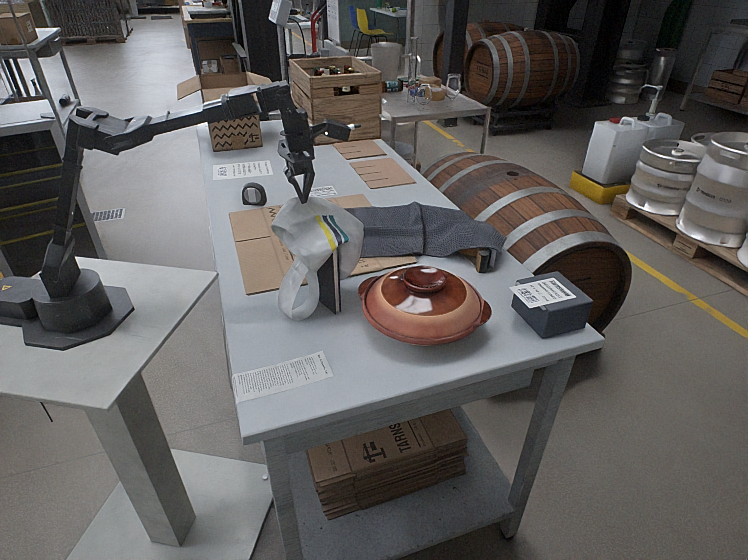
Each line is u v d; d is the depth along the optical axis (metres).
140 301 1.061
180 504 1.428
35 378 0.869
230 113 0.839
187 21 5.222
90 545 1.462
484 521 1.357
